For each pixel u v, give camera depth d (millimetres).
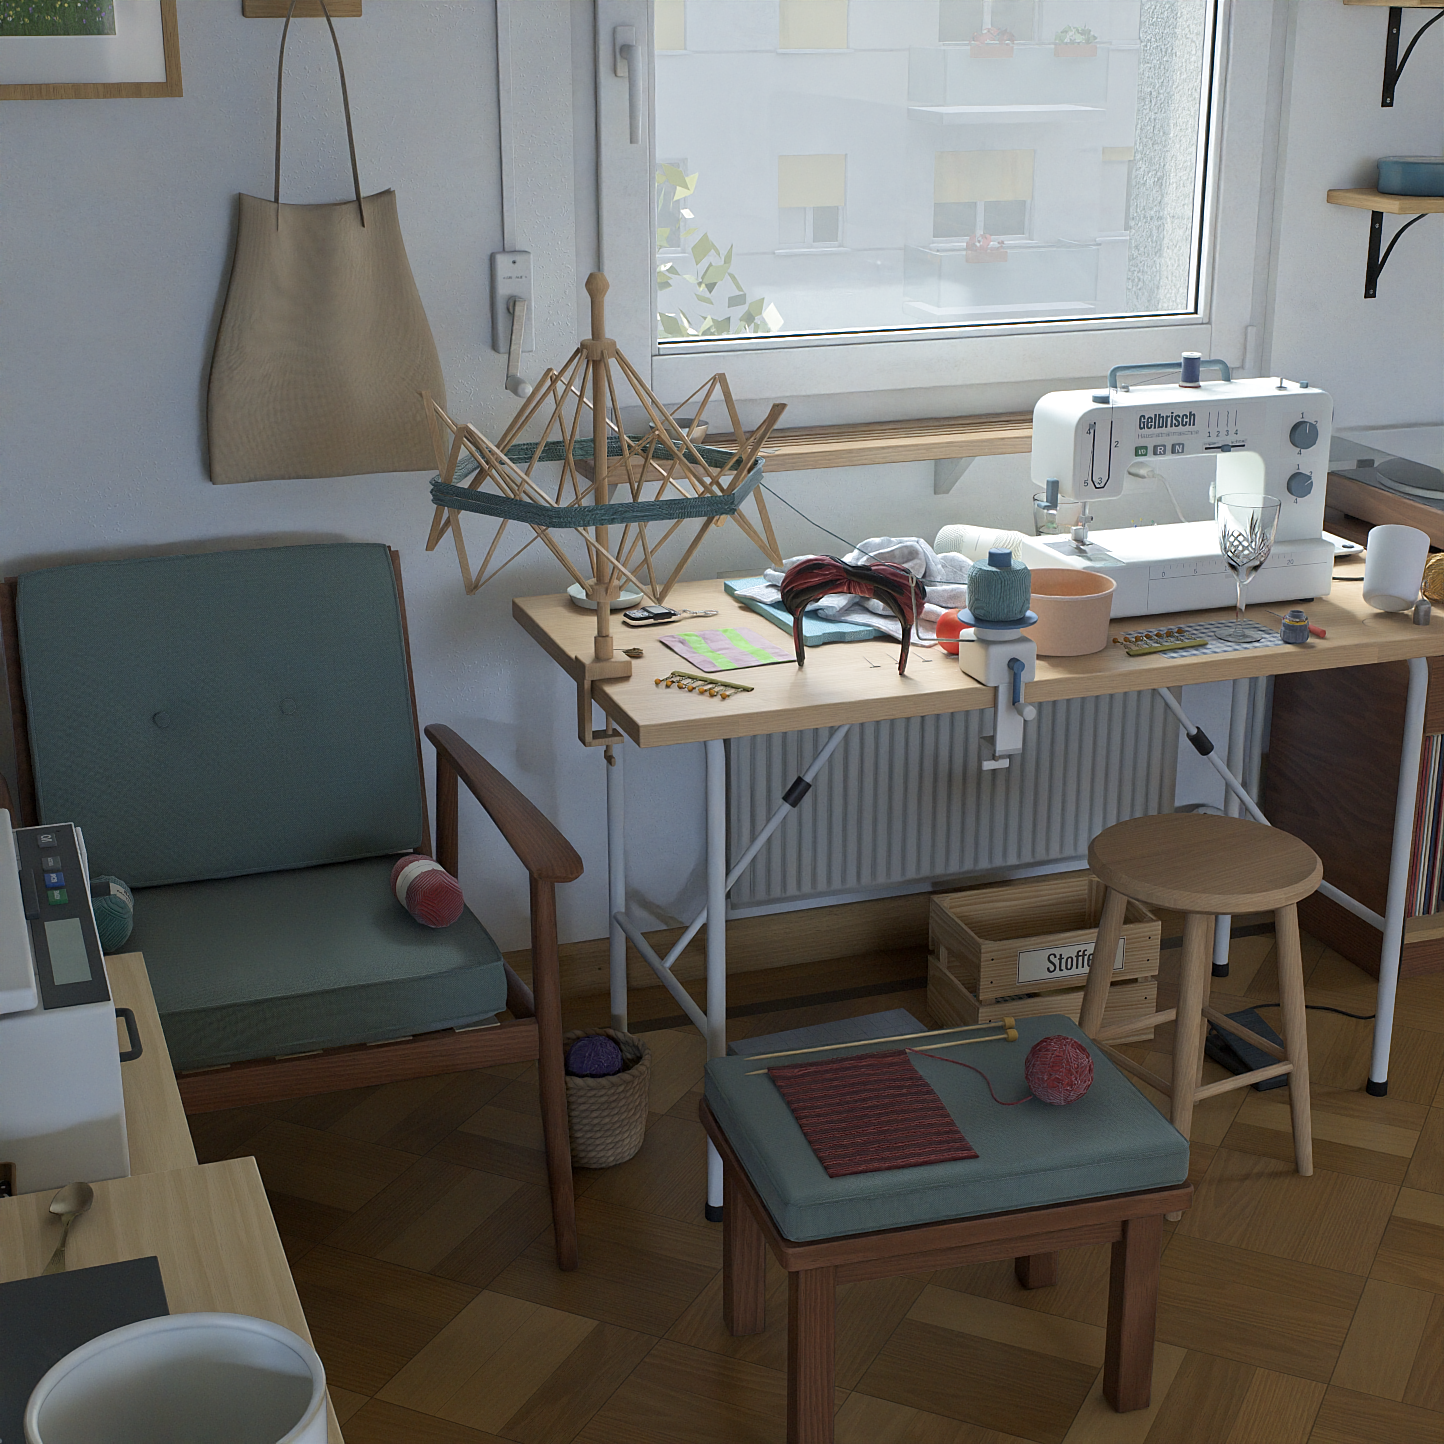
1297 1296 2826
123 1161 1775
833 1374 2468
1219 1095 3330
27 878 1921
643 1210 3021
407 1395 2630
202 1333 1223
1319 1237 2957
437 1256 2913
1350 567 3337
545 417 3354
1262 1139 3205
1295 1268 2887
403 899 2874
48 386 3100
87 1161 1764
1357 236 3735
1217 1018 3194
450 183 3203
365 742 3112
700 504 2612
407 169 3176
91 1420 1203
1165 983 3697
